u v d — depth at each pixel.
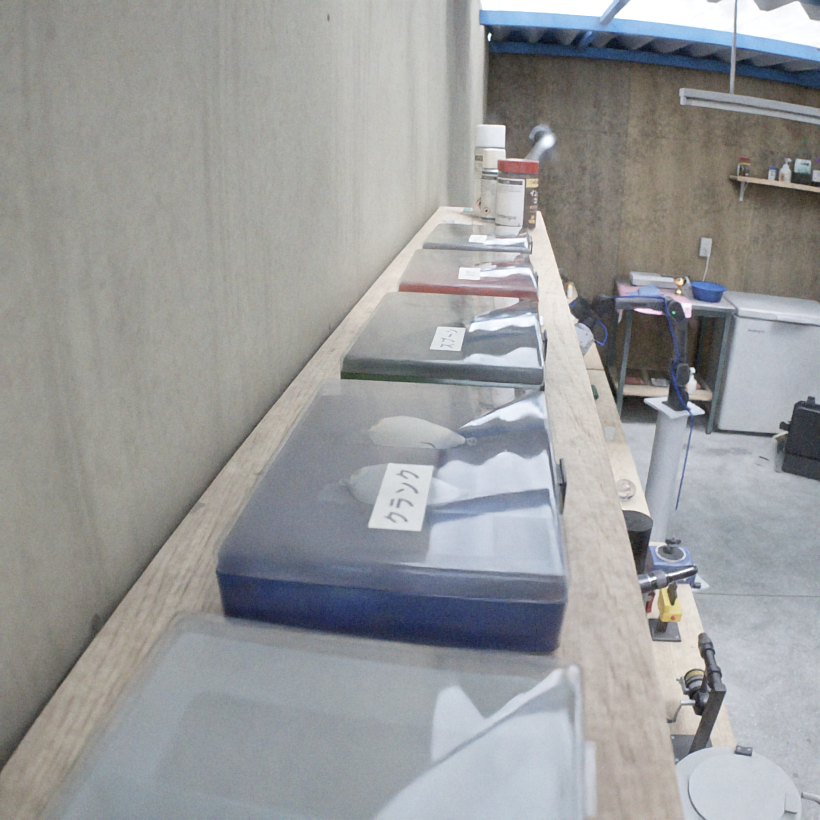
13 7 0.195
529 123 4.378
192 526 0.374
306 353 0.628
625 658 0.285
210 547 0.356
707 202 4.417
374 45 0.794
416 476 0.345
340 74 0.652
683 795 0.675
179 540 0.361
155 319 0.341
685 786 0.686
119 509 0.317
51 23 0.219
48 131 0.232
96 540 0.297
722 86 4.090
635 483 2.164
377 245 0.929
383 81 0.872
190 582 0.329
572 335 0.708
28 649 0.244
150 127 0.310
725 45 2.861
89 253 0.274
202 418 0.410
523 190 1.297
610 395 2.840
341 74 0.656
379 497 0.326
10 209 0.218
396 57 0.950
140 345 0.328
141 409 0.334
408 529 0.302
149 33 0.292
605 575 0.340
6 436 0.230
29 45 0.209
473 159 3.101
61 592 0.269
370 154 0.833
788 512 3.559
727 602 2.874
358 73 0.727
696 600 2.896
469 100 2.600
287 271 0.552
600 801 0.219
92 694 0.256
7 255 0.220
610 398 2.810
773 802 0.646
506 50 4.148
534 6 2.857
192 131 0.355
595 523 0.385
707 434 4.471
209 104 0.371
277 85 0.479
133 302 0.317
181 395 0.379
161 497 0.362
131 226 0.306
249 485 0.417
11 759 0.220
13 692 0.233
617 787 0.224
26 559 0.244
